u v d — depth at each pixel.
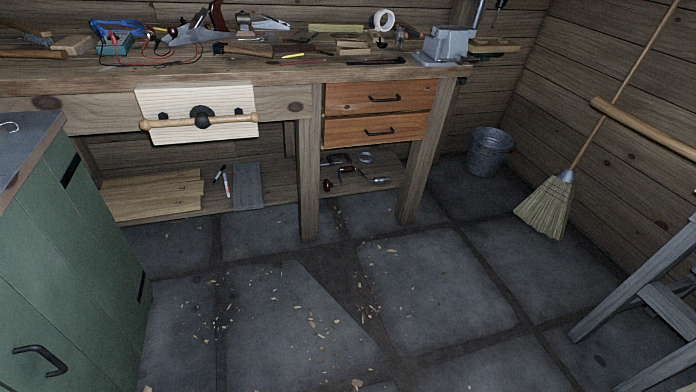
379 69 1.097
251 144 1.842
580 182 1.798
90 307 0.832
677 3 1.265
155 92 0.851
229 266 1.488
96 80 0.878
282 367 1.176
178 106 0.891
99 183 1.517
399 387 1.157
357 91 1.149
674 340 1.378
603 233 1.716
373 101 1.154
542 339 1.335
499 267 1.602
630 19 1.470
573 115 1.785
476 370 1.220
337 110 1.175
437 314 1.381
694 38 1.275
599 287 1.555
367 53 1.192
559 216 1.692
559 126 1.873
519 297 1.478
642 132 0.961
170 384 1.107
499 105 2.200
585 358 1.287
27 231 0.648
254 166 1.667
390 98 1.167
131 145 1.647
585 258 1.690
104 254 0.942
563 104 1.832
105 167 1.681
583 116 1.733
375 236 1.697
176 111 0.898
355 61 1.114
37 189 0.695
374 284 1.471
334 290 1.437
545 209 1.746
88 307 0.823
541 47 1.916
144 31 1.179
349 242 1.652
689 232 0.919
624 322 1.425
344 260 1.566
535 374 1.225
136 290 1.129
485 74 2.002
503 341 1.315
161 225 1.643
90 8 1.259
